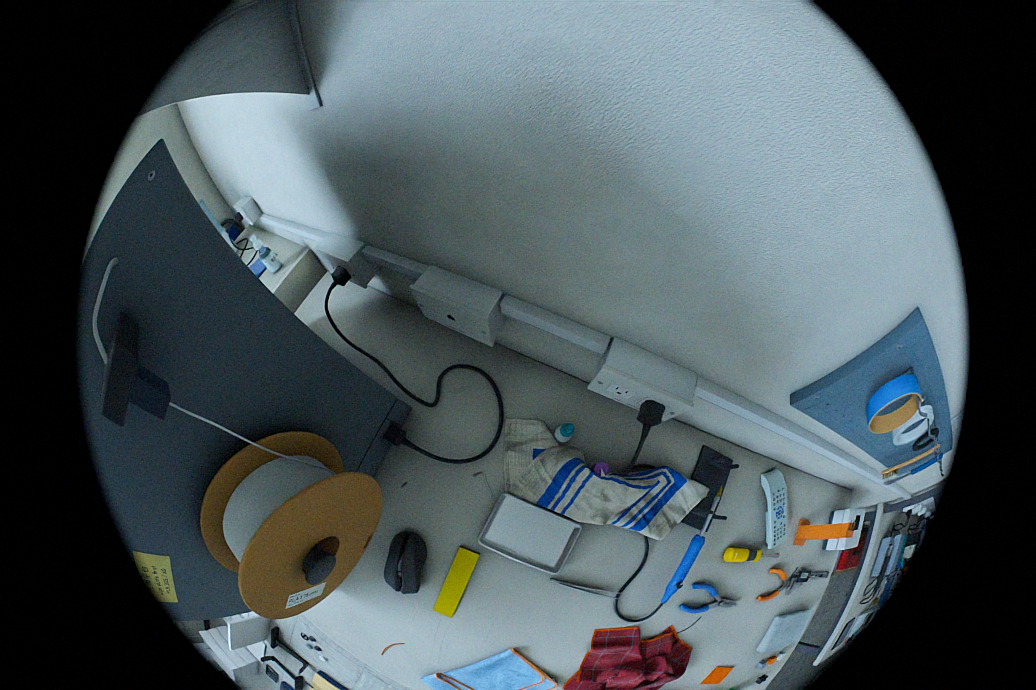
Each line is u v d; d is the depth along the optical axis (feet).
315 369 0.663
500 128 0.515
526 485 1.210
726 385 0.911
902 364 0.218
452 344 1.584
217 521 0.277
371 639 0.736
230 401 0.388
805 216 0.314
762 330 0.614
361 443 1.004
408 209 0.906
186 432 0.252
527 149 0.542
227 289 0.329
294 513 0.387
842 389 0.475
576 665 0.723
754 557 0.871
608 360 0.974
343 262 1.234
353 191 0.926
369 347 1.571
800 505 1.010
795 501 1.035
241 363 0.409
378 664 0.634
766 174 0.315
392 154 0.689
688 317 0.750
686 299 0.699
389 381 1.474
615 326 0.969
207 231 0.237
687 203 0.476
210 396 0.327
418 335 1.610
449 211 0.836
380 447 1.166
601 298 0.881
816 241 0.330
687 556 0.905
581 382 1.484
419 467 1.266
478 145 0.577
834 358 0.482
